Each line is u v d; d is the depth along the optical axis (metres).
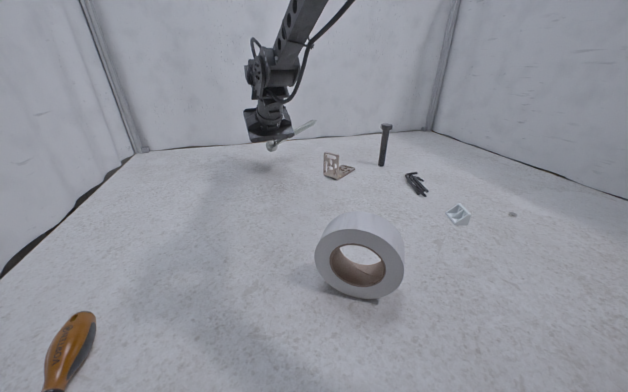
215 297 0.330
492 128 0.851
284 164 0.756
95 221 0.486
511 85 0.772
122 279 0.357
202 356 0.264
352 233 0.284
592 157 0.609
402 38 0.934
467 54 0.918
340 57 0.902
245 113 0.626
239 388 0.238
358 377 0.246
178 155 0.829
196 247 0.418
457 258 0.395
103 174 0.672
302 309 0.314
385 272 0.295
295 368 0.253
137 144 0.831
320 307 0.316
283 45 0.393
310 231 0.458
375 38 0.912
